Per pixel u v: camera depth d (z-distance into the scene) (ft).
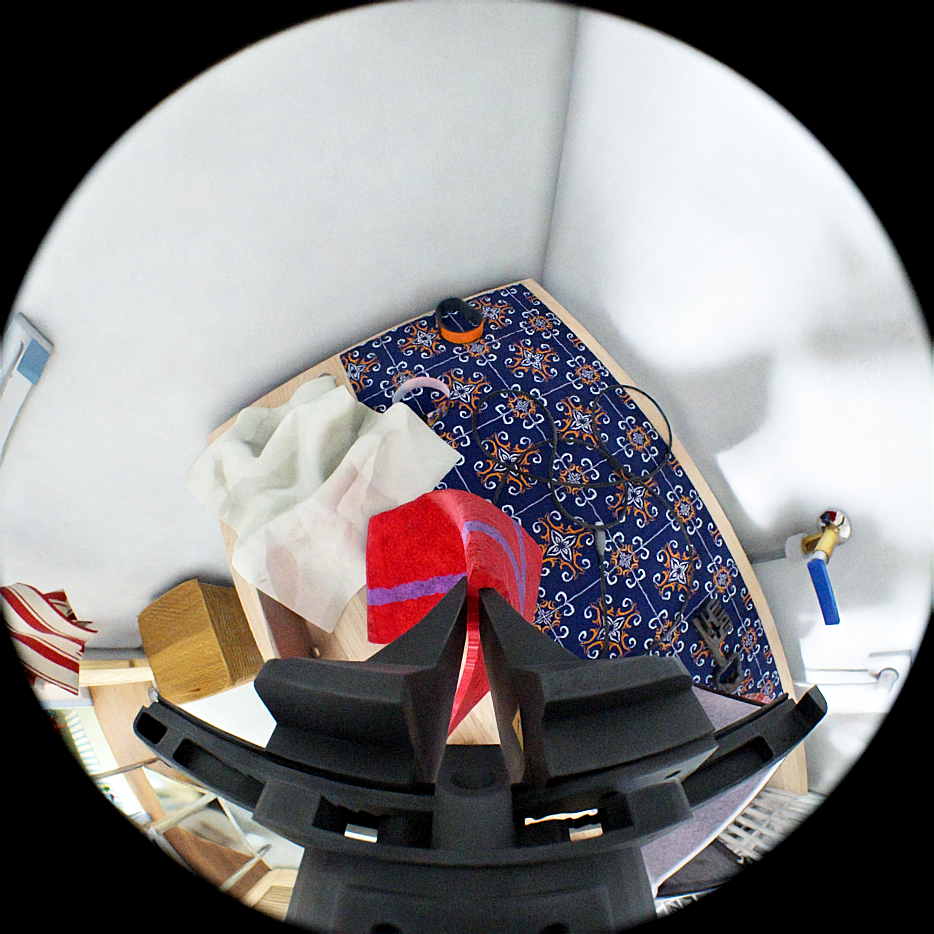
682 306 0.984
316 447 1.028
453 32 0.279
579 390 1.298
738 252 0.614
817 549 0.611
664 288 1.012
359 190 0.811
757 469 0.977
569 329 1.424
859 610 0.487
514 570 0.528
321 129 0.518
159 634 1.940
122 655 2.575
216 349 1.030
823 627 0.693
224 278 0.806
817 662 0.707
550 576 1.046
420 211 1.015
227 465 1.014
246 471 1.000
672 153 0.541
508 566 0.467
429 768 0.181
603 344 1.577
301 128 0.480
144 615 1.988
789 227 0.379
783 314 0.586
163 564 1.946
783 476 0.848
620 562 1.053
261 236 0.764
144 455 1.124
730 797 0.213
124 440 0.962
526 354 1.366
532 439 1.222
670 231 0.807
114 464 0.990
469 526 0.511
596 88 0.502
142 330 0.699
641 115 0.493
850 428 0.486
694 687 0.618
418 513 1.047
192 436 1.292
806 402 0.642
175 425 1.160
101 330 0.541
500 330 1.419
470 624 0.364
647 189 0.751
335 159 0.651
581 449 1.205
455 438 1.225
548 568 1.056
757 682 0.811
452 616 0.285
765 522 1.007
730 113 0.236
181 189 0.411
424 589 1.010
